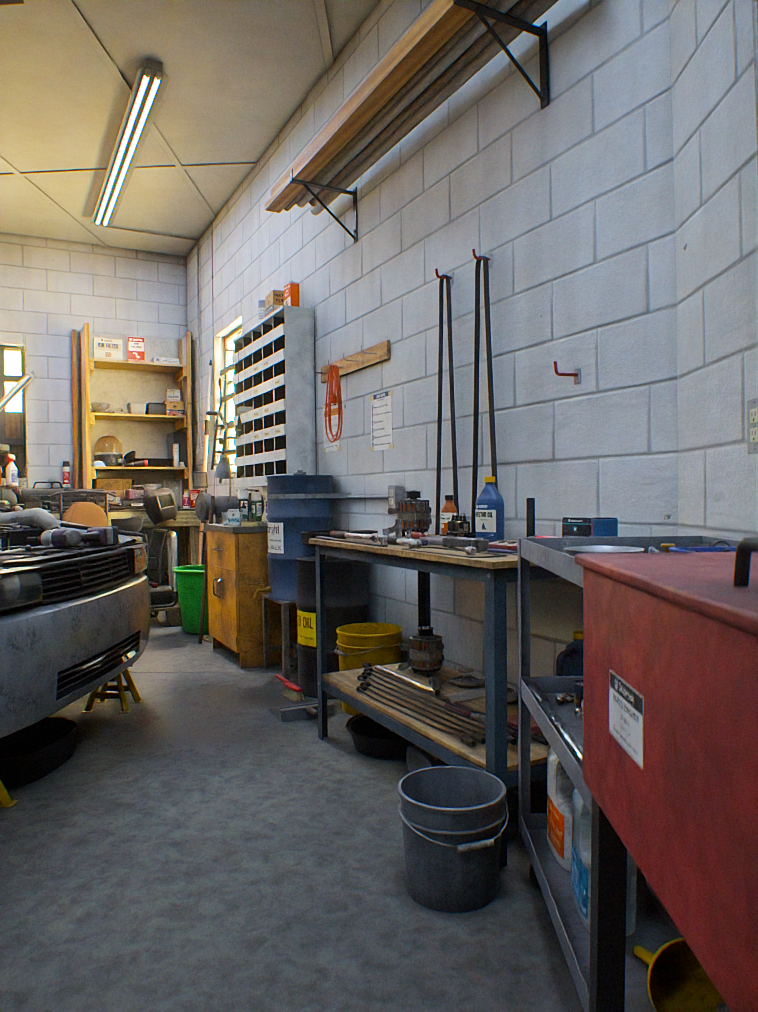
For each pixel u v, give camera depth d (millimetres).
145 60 3814
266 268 4923
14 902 1654
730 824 480
